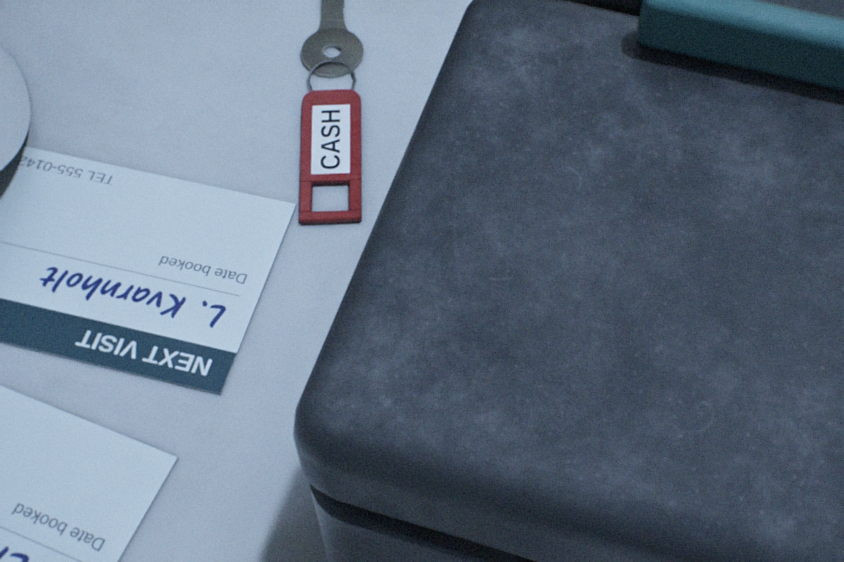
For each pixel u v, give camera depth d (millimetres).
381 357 243
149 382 393
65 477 375
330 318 404
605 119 273
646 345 243
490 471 231
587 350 243
